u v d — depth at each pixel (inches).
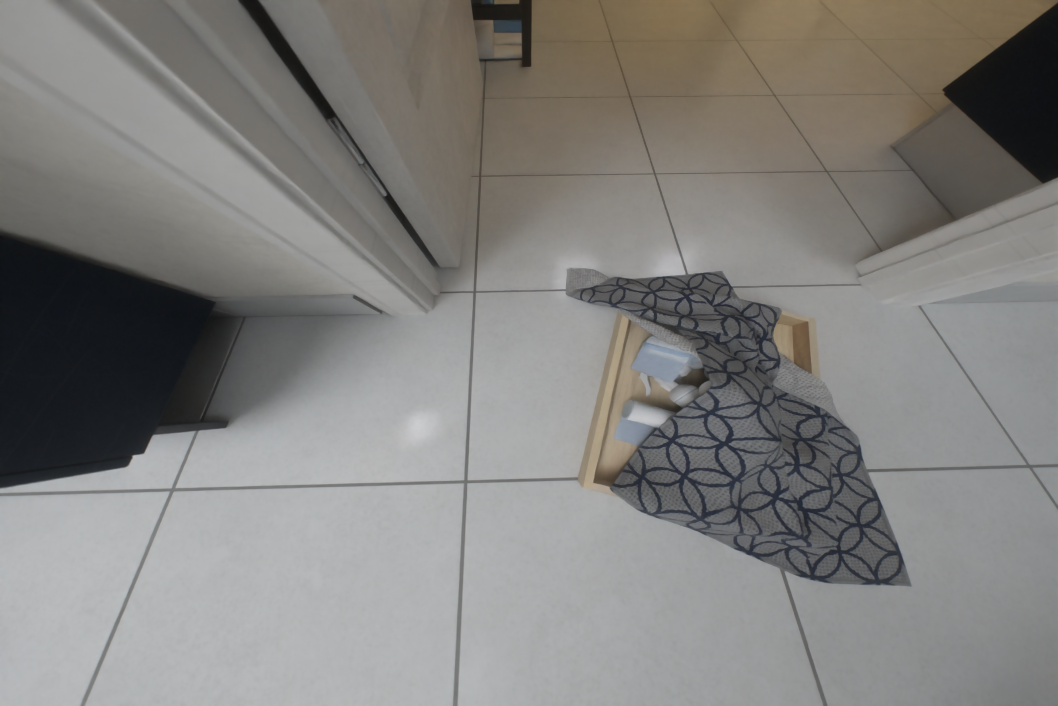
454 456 14.99
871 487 14.37
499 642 12.04
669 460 13.58
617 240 21.03
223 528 13.66
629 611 12.47
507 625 12.26
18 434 9.20
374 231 11.67
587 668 11.73
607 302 17.18
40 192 7.73
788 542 12.73
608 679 11.60
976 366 17.12
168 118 5.56
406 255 13.81
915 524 13.82
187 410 15.92
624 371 16.56
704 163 24.56
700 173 24.07
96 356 10.93
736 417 11.57
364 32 8.33
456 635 12.14
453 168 18.01
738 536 13.01
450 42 17.15
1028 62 18.45
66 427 10.16
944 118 22.27
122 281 11.72
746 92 29.04
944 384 16.67
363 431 15.49
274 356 17.24
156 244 10.32
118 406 11.47
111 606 12.48
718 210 22.30
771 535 11.97
